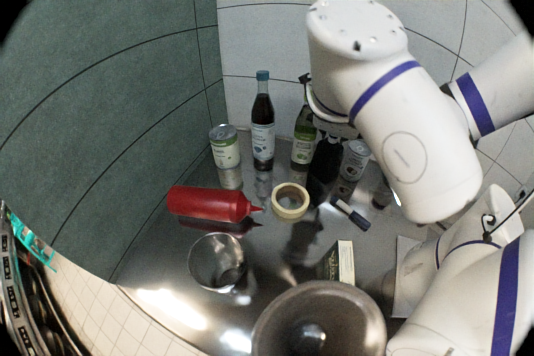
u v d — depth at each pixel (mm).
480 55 175
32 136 106
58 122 154
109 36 179
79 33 117
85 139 221
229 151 533
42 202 143
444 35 221
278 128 682
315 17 116
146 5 209
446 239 238
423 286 257
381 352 114
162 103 389
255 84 580
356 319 158
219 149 521
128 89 281
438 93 96
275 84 558
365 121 143
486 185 405
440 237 271
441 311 100
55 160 164
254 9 388
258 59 510
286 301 171
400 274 336
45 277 747
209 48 467
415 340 95
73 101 171
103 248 296
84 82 178
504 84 52
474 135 125
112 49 202
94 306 805
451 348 54
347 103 155
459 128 89
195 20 360
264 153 554
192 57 420
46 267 828
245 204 421
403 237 401
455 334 62
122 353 626
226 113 703
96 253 275
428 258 274
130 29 213
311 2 330
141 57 275
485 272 73
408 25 266
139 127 346
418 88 99
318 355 172
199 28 389
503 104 65
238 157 582
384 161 143
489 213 134
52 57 90
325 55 133
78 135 203
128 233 374
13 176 75
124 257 364
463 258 134
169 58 349
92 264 261
